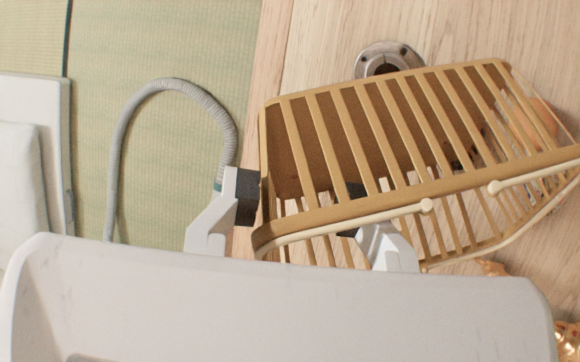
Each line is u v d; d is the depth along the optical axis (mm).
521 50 346
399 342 125
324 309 127
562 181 198
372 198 160
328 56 389
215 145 1304
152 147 1353
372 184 168
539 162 162
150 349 107
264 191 175
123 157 1391
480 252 285
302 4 376
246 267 131
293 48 393
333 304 128
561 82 346
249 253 481
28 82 1287
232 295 123
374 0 361
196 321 115
